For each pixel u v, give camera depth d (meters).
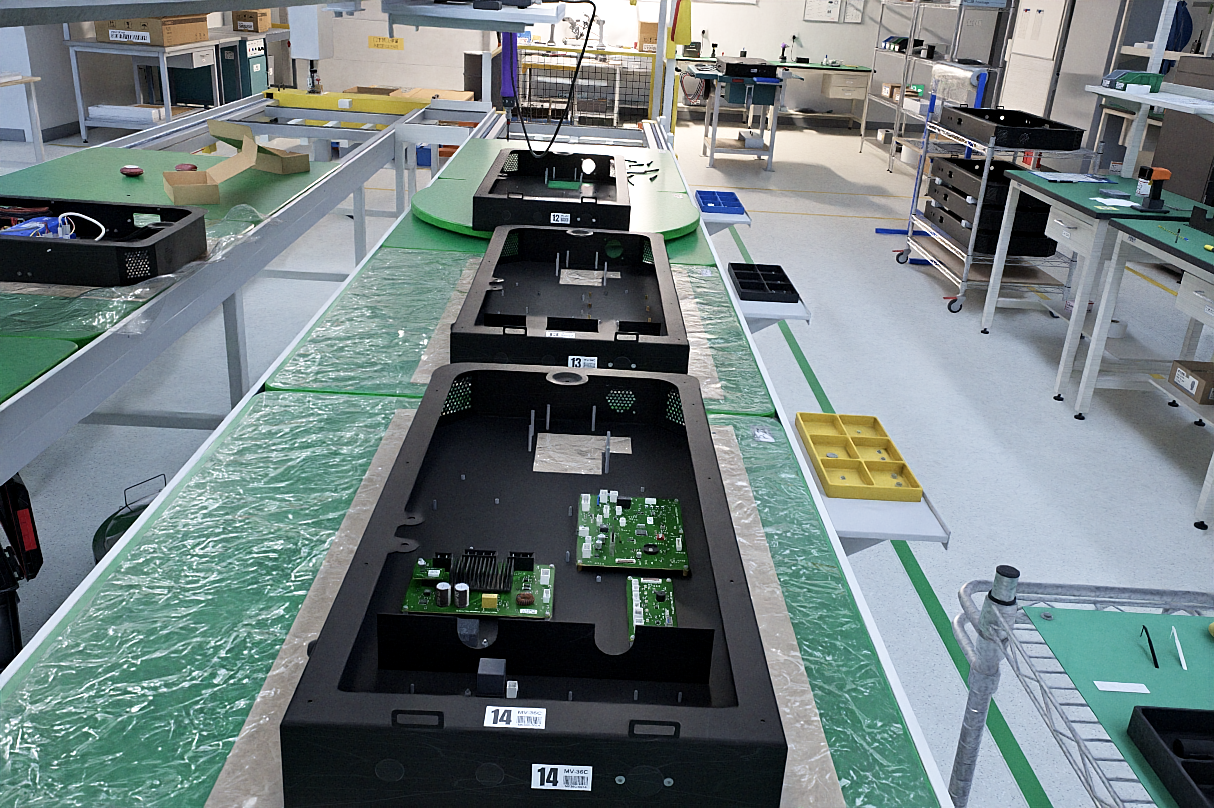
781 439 1.830
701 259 3.017
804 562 1.438
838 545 1.501
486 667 1.103
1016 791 2.201
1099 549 3.207
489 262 2.438
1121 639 1.125
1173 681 1.062
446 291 2.559
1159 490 3.632
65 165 3.717
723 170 9.510
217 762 1.018
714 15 12.584
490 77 6.173
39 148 6.643
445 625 1.136
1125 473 3.748
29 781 0.985
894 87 10.531
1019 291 6.055
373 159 4.615
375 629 1.225
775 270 2.951
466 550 1.345
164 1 0.779
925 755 1.096
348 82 12.694
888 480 1.714
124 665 1.148
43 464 3.318
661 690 1.150
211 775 1.002
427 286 2.589
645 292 2.638
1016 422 4.143
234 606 1.262
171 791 0.981
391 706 0.950
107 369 2.144
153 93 9.837
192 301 2.585
